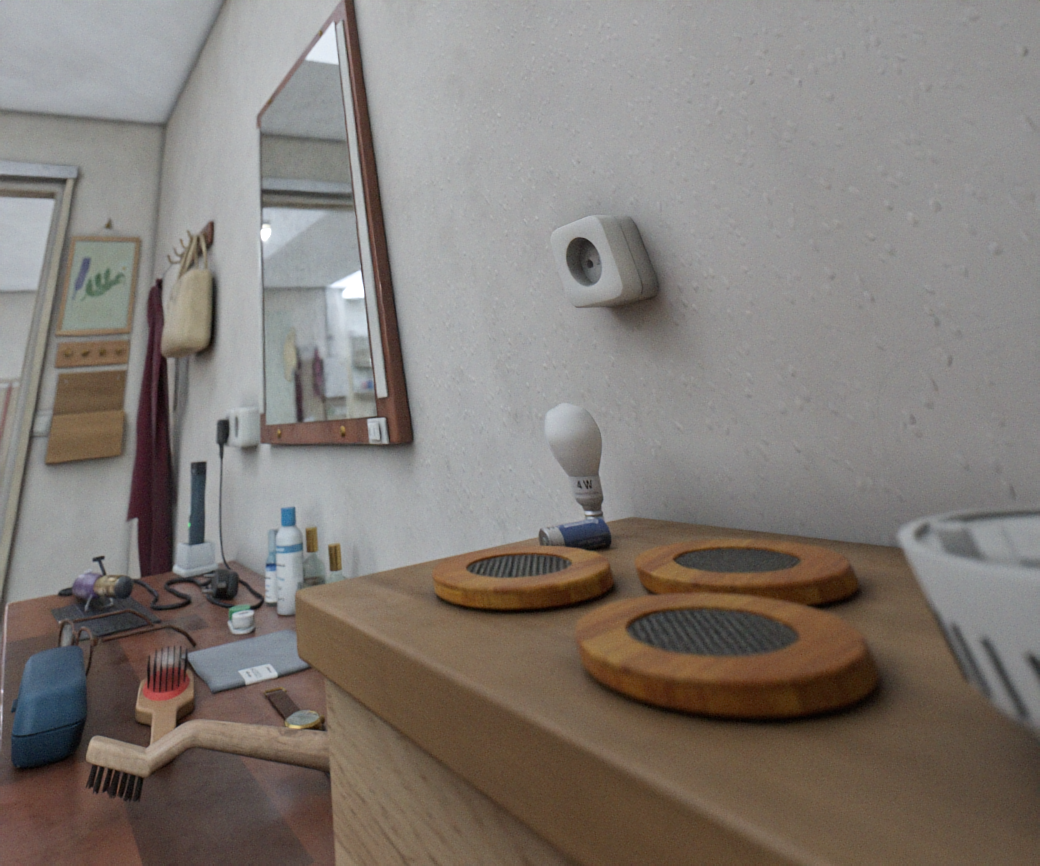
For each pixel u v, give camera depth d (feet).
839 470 1.185
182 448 5.816
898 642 0.724
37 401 7.773
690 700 0.609
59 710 1.764
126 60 8.757
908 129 1.179
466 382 2.226
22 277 19.596
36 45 8.221
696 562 1.006
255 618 2.801
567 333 1.843
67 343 8.230
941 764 0.503
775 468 1.284
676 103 1.641
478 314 2.229
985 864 0.401
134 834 1.378
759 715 0.586
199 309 5.402
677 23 1.681
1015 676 0.461
